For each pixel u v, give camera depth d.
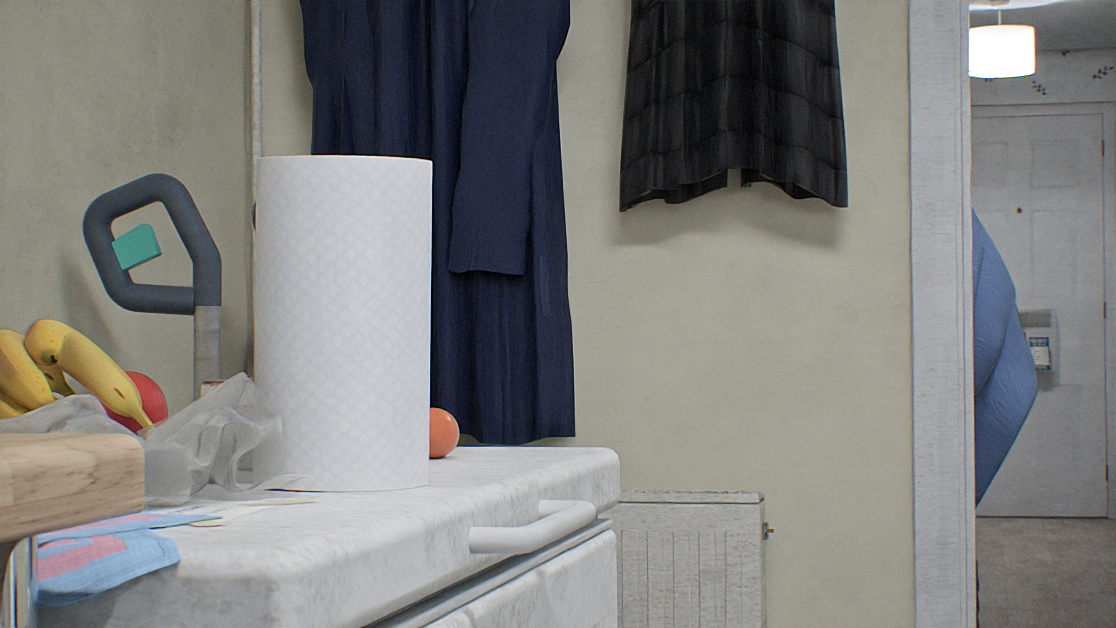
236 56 2.873
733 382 2.761
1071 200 10.512
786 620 2.742
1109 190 10.473
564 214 2.735
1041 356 10.456
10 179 2.203
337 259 1.420
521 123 2.695
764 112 2.638
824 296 2.737
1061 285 10.519
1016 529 9.916
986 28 8.786
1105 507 10.457
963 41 2.756
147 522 1.177
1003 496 10.562
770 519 2.748
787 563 2.743
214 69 2.790
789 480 2.744
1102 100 10.456
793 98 2.626
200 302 2.218
